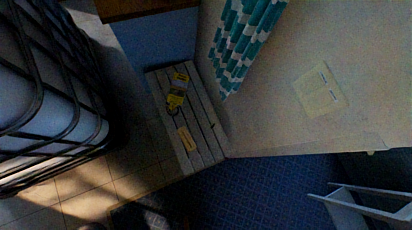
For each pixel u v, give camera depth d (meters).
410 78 0.260
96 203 1.332
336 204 1.306
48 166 1.095
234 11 0.494
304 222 1.552
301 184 1.630
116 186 1.381
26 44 0.592
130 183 1.402
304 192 1.617
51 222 1.260
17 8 0.674
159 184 1.434
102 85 1.372
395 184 1.192
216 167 1.541
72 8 1.674
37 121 0.624
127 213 1.350
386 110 0.302
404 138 0.292
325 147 0.454
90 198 1.334
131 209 1.360
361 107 0.339
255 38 0.457
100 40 1.643
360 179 1.466
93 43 1.626
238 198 1.509
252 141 0.884
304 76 0.433
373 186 1.366
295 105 0.506
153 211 1.381
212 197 1.477
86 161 1.284
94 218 1.308
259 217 1.500
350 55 0.325
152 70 1.255
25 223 1.235
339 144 0.411
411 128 0.279
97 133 0.954
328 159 1.736
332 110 0.394
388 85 0.288
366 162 1.342
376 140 0.332
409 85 0.264
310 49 0.398
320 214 1.592
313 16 0.365
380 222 1.436
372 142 0.340
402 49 0.257
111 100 1.412
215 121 1.158
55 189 1.311
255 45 0.500
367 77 0.312
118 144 1.353
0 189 0.993
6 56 0.524
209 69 1.121
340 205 1.272
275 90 0.568
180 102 1.135
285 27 0.442
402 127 0.290
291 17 0.415
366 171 1.374
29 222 1.240
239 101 0.861
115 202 1.354
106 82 1.465
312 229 1.549
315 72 0.400
